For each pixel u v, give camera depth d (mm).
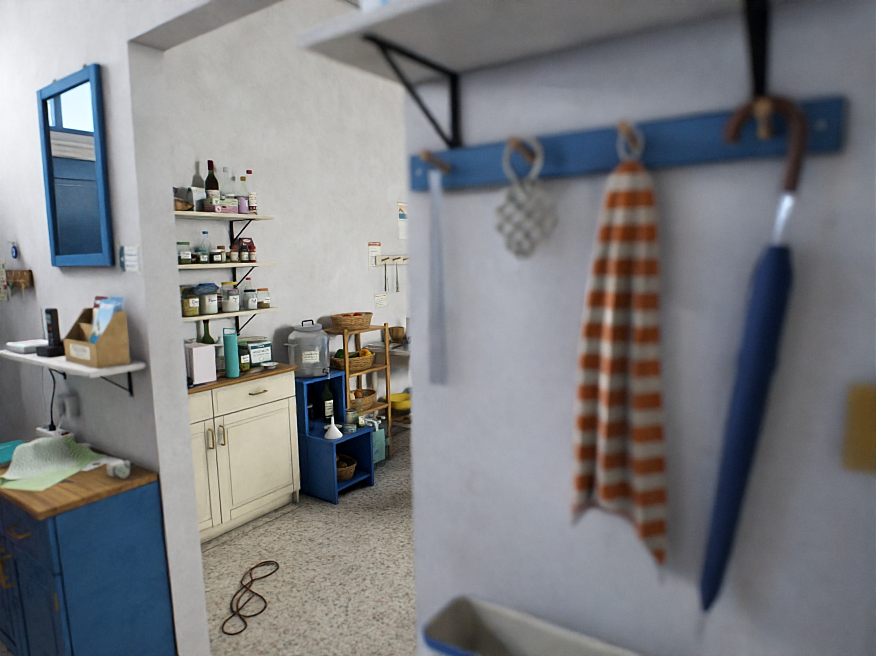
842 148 724
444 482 1166
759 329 739
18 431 2563
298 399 3513
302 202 3803
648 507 860
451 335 1114
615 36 861
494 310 1052
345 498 3522
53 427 2178
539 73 949
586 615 1015
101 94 1774
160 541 1861
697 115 806
